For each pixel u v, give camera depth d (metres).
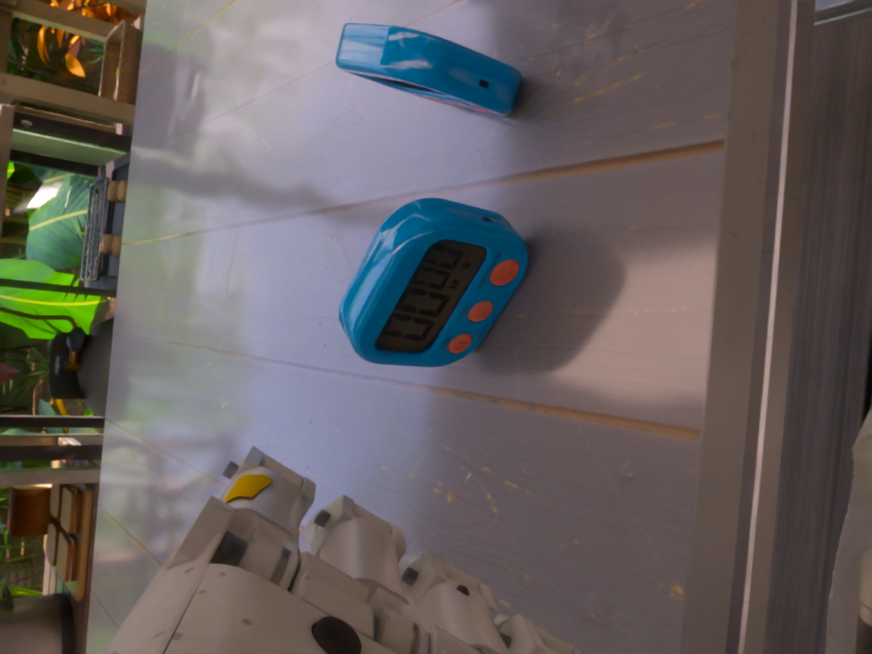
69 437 2.284
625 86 0.288
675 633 0.253
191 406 0.627
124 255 0.826
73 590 1.913
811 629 0.953
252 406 0.532
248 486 0.116
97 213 2.183
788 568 0.984
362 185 0.437
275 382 0.506
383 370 0.404
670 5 0.274
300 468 0.469
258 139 0.561
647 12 0.283
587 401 0.291
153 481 0.690
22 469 1.783
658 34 0.278
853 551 0.627
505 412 0.327
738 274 0.262
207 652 0.065
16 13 2.133
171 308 0.686
